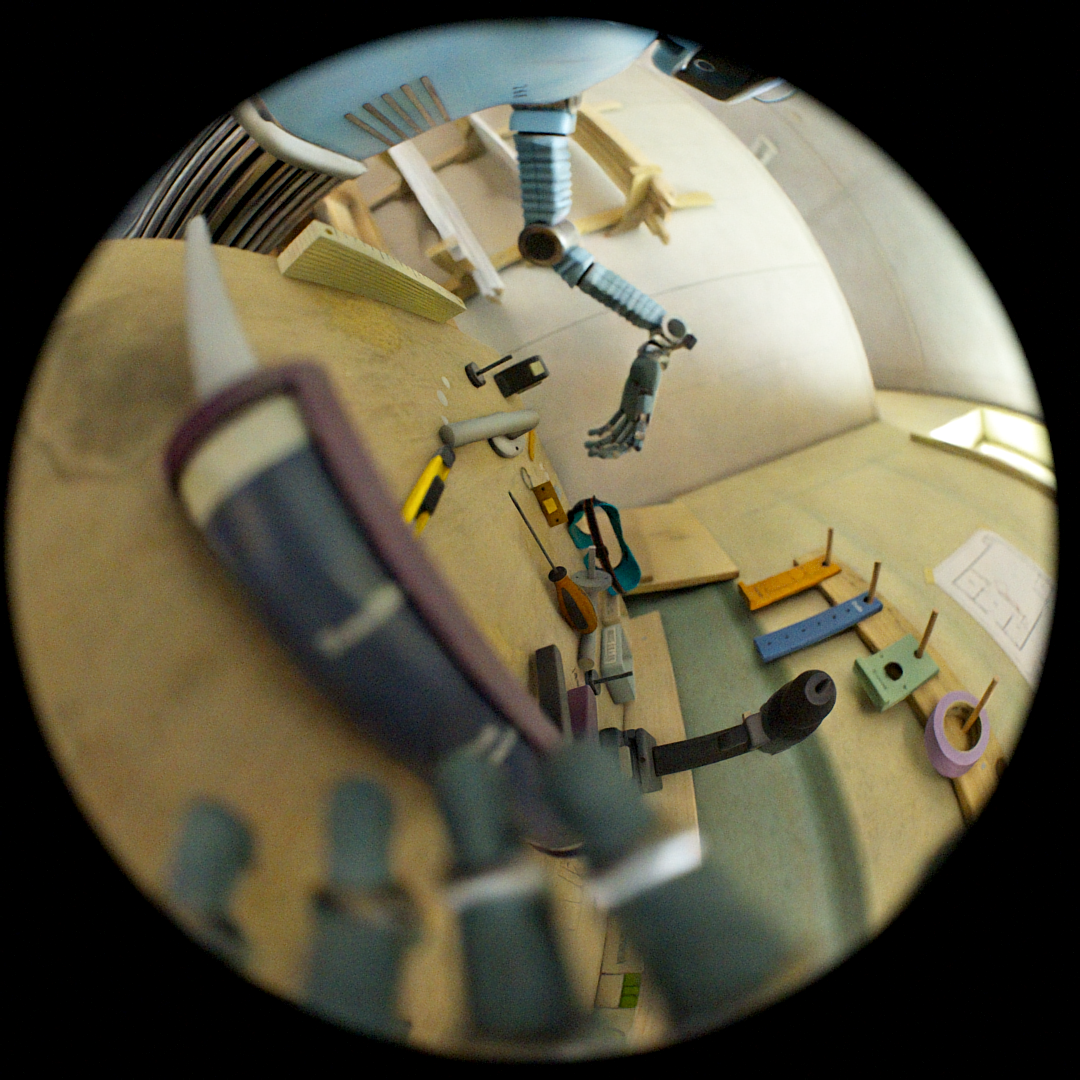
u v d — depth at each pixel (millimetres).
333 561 60
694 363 1065
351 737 89
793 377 976
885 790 129
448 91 77
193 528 61
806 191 661
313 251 101
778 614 492
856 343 798
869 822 113
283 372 50
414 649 72
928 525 356
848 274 919
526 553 314
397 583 72
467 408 300
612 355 1119
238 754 51
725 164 576
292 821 53
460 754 58
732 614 563
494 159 775
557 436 1282
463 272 906
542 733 101
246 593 54
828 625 361
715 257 850
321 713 83
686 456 1214
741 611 556
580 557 542
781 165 623
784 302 850
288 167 89
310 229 89
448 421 251
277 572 54
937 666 165
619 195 805
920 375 776
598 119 423
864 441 830
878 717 212
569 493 1363
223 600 66
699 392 1106
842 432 993
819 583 464
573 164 754
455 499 222
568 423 1254
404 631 71
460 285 987
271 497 52
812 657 370
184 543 57
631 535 926
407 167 589
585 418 1235
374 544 69
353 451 67
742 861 182
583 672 348
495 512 279
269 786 54
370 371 169
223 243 124
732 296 909
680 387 1115
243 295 80
